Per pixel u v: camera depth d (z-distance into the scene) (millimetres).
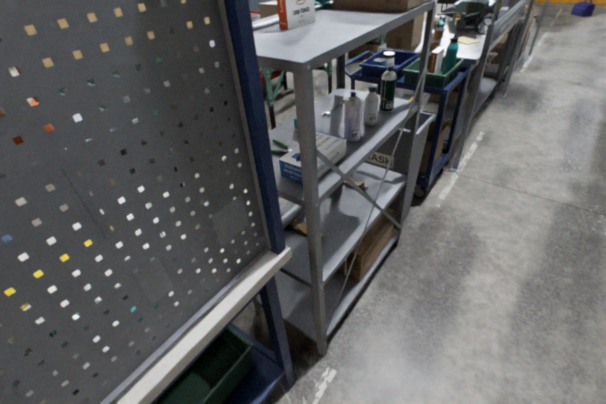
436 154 2503
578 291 1863
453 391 1502
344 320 1806
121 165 553
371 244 1791
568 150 2981
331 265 1403
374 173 1911
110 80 497
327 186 1116
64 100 458
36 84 427
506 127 3374
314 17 1107
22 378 535
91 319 601
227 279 891
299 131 902
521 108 3691
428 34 1419
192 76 606
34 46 413
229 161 753
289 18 1032
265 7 3537
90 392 651
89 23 452
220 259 840
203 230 758
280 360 1376
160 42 539
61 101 455
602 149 2962
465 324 1748
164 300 731
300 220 1634
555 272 1971
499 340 1672
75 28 441
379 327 1763
